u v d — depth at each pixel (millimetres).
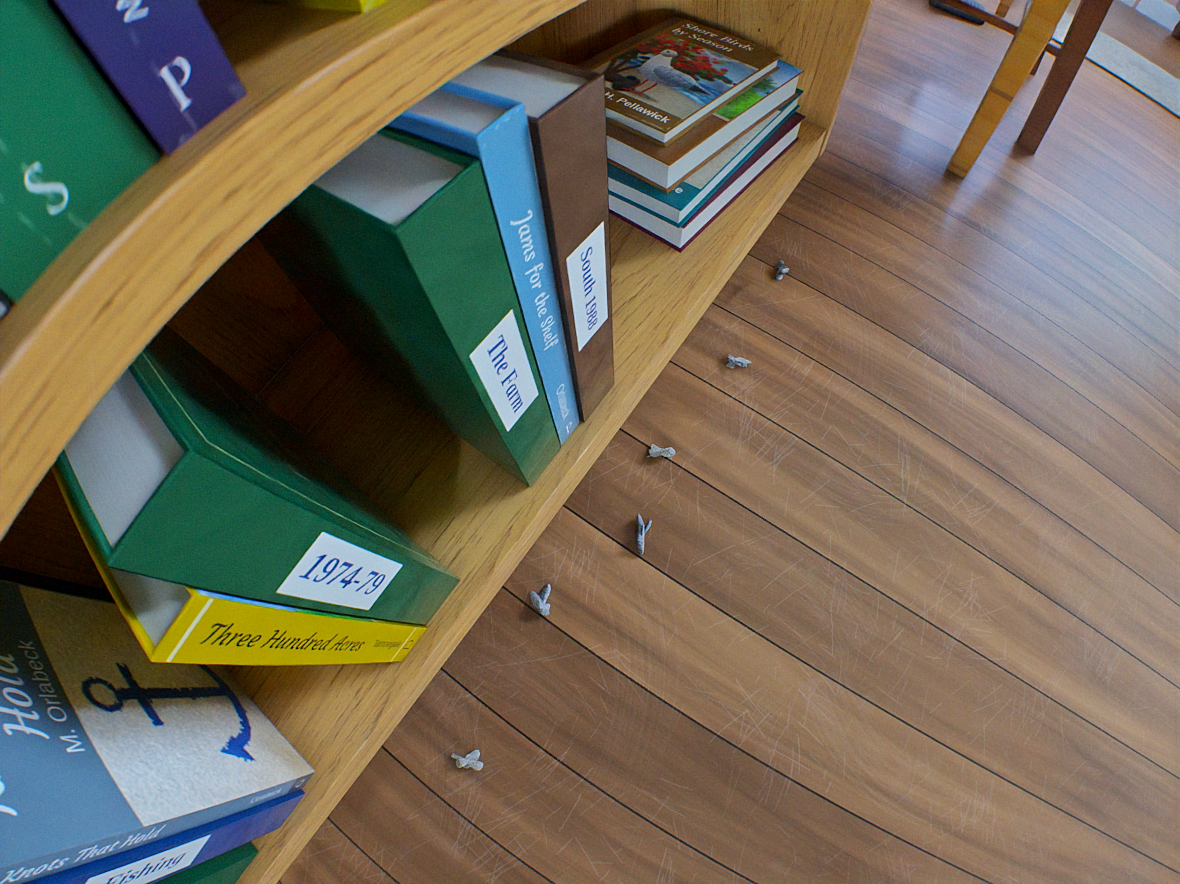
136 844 128
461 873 300
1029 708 328
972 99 707
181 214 64
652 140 367
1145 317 500
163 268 65
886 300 509
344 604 201
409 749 343
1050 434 435
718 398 464
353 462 351
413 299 163
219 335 319
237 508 123
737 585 393
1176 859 240
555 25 427
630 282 410
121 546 92
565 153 167
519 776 335
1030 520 399
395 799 325
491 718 354
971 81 738
